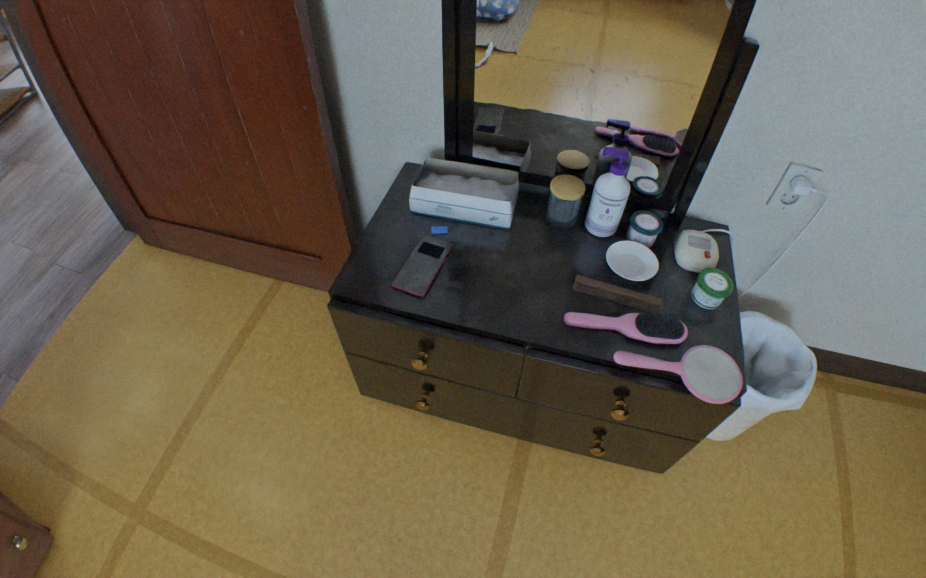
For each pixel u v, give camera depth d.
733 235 1.062
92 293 1.496
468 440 1.199
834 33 0.678
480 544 1.034
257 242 1.418
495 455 1.174
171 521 1.037
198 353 1.354
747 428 1.115
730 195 0.986
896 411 1.212
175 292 1.504
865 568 0.935
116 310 1.451
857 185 0.863
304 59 0.868
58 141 2.153
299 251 1.390
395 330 0.906
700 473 1.133
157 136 1.175
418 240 1.001
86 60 1.025
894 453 1.127
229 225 1.395
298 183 1.146
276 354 1.359
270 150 1.099
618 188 0.913
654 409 0.861
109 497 1.059
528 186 1.119
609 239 1.007
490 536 1.046
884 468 1.102
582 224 1.036
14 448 1.112
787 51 0.731
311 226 1.280
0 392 1.224
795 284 1.110
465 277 0.935
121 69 1.021
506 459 1.167
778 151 0.874
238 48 0.898
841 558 0.961
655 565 0.994
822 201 0.920
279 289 1.517
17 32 1.042
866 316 1.108
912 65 0.655
